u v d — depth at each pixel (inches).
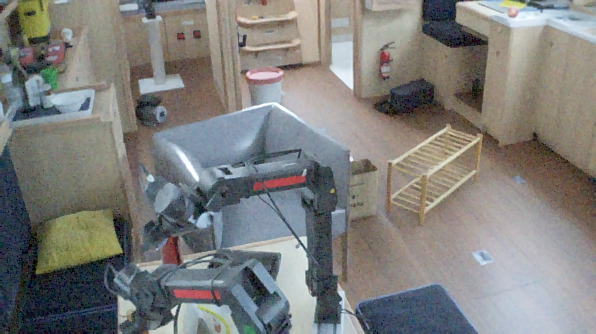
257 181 44.93
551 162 147.52
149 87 210.07
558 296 101.16
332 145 97.34
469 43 171.40
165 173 99.60
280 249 70.11
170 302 40.98
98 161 95.07
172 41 236.50
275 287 37.37
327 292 53.42
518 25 141.63
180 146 102.60
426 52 187.25
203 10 234.04
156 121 178.40
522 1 161.36
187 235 97.88
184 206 42.46
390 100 175.59
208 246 88.43
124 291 43.47
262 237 93.61
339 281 108.75
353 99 191.89
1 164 82.50
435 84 184.94
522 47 144.65
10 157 88.69
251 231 93.42
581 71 133.89
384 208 131.12
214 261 39.05
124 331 45.86
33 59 124.57
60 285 82.67
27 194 94.00
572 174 141.32
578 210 126.36
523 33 142.77
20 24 151.92
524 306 99.47
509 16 144.24
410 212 129.15
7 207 81.68
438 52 179.06
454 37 169.78
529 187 136.55
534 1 161.19
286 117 108.61
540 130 154.30
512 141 158.09
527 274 107.41
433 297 78.34
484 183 139.24
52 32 152.35
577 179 138.94
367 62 187.65
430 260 113.16
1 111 93.86
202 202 43.41
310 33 226.32
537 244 115.80
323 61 225.88
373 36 183.95
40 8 138.45
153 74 211.08
